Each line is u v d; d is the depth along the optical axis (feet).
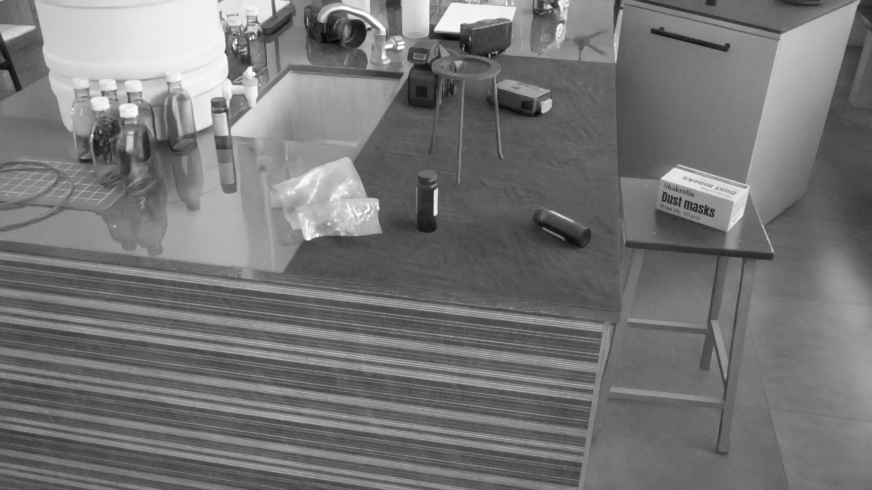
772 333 8.501
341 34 6.935
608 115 5.826
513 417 4.252
